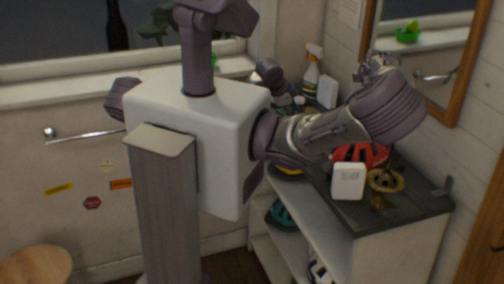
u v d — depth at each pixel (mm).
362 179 1358
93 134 1791
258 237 2438
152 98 1009
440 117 1382
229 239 2452
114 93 1144
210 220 2351
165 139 938
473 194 1346
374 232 1318
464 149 1348
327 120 825
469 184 1354
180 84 1069
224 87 1061
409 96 693
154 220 1010
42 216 1984
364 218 1334
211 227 2379
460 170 1379
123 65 1917
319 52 1832
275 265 2280
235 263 2415
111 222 2133
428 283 1621
